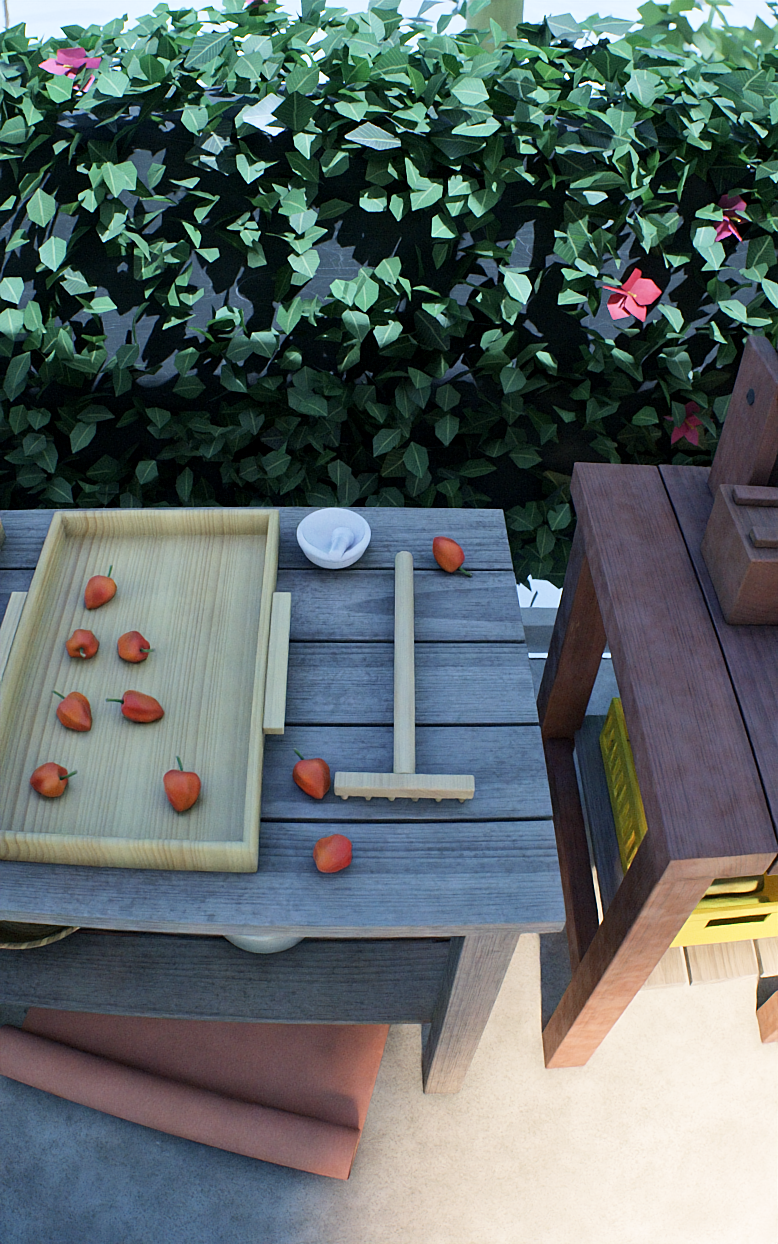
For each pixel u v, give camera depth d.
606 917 1.181
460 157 1.464
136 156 1.502
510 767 1.033
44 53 1.561
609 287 1.620
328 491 1.960
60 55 1.308
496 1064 1.495
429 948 1.443
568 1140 1.395
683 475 1.338
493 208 1.603
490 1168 1.362
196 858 0.912
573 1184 1.338
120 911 0.895
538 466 2.031
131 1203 1.287
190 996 1.368
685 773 0.982
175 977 1.389
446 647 1.151
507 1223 1.292
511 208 1.603
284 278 1.668
